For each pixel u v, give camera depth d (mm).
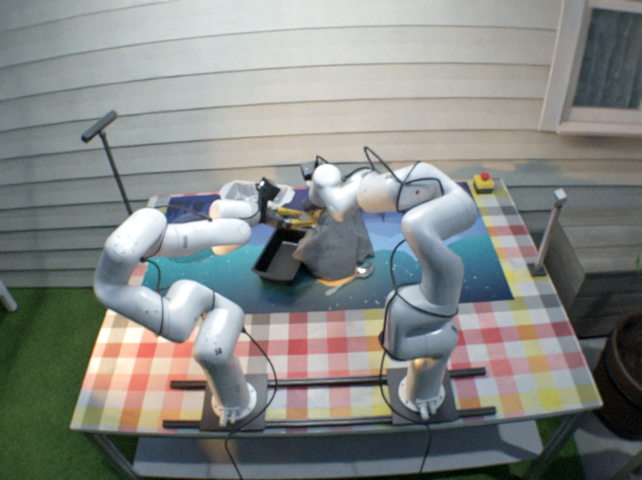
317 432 1258
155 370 1427
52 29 1672
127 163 2109
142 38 1714
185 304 1097
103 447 1387
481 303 1545
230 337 1115
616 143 1977
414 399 1242
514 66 1769
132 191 2215
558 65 1732
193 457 1689
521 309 1513
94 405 1338
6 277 2655
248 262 1754
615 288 1938
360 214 1865
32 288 2711
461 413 1242
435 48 1737
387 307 1017
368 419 1256
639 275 1882
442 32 1694
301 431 1259
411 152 2055
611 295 1973
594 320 2091
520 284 1593
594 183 2127
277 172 2142
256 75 1831
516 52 1726
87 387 1385
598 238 2000
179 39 1727
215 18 1673
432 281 963
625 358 1750
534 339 1421
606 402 1790
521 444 1635
